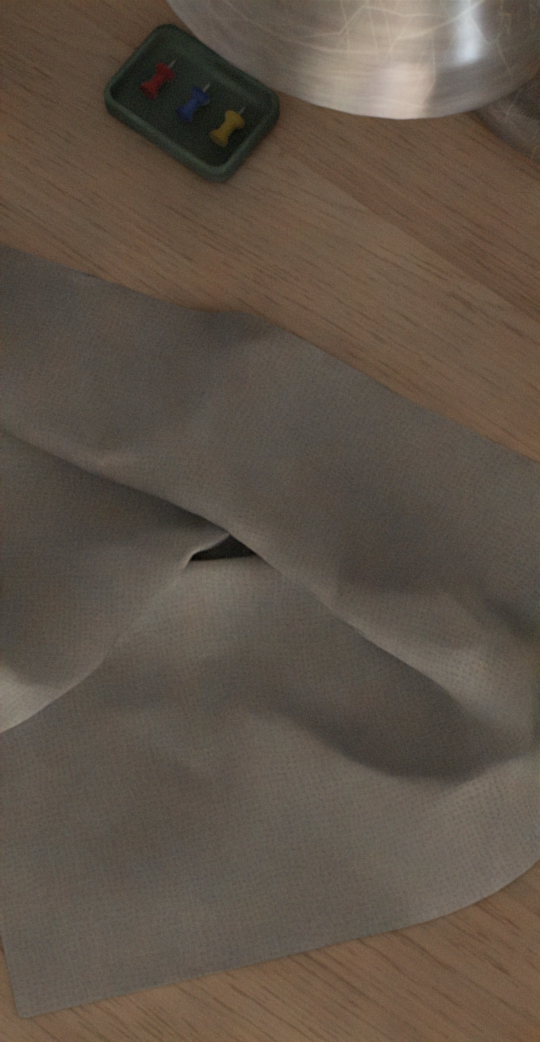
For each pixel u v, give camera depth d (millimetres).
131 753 1030
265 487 1043
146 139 1131
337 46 725
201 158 1124
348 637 1049
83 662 1020
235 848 1018
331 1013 997
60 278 1106
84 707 1038
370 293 1105
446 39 729
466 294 1105
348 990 1000
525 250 1112
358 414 1081
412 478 1072
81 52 1146
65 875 1012
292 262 1110
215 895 1010
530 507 1068
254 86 1126
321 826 1018
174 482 1042
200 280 1107
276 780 1019
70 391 1077
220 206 1119
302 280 1107
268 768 1019
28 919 1008
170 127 1130
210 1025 995
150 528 1049
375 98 736
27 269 1108
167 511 1064
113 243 1113
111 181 1124
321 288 1106
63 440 1062
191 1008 998
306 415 1078
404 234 1115
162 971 1002
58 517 1059
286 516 1033
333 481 1065
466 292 1105
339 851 1017
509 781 1002
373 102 738
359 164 1127
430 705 1037
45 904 1009
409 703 1039
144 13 1153
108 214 1118
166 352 1088
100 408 1073
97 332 1093
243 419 1068
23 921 1007
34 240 1114
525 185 1123
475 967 1003
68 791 1026
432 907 1009
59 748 1033
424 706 1038
